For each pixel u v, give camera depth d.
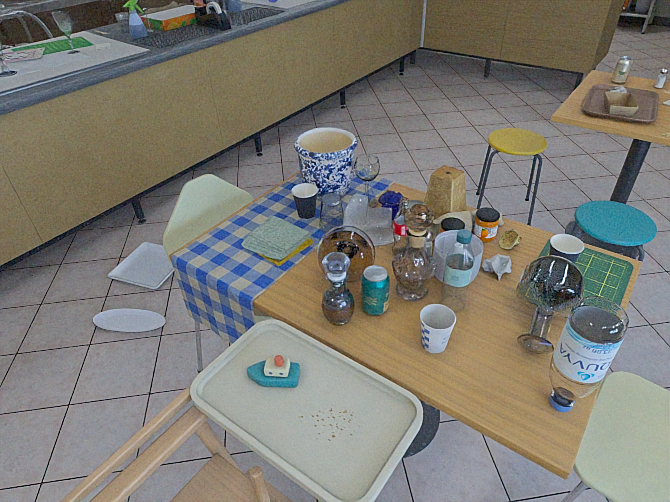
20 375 1.934
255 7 3.163
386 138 3.573
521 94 4.195
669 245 2.477
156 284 2.332
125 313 2.184
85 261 2.510
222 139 2.987
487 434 0.903
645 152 2.179
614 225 1.880
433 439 1.666
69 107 2.163
